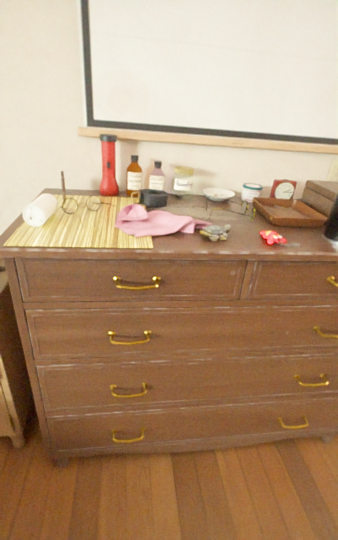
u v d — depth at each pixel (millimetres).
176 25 837
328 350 893
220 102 947
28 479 1004
